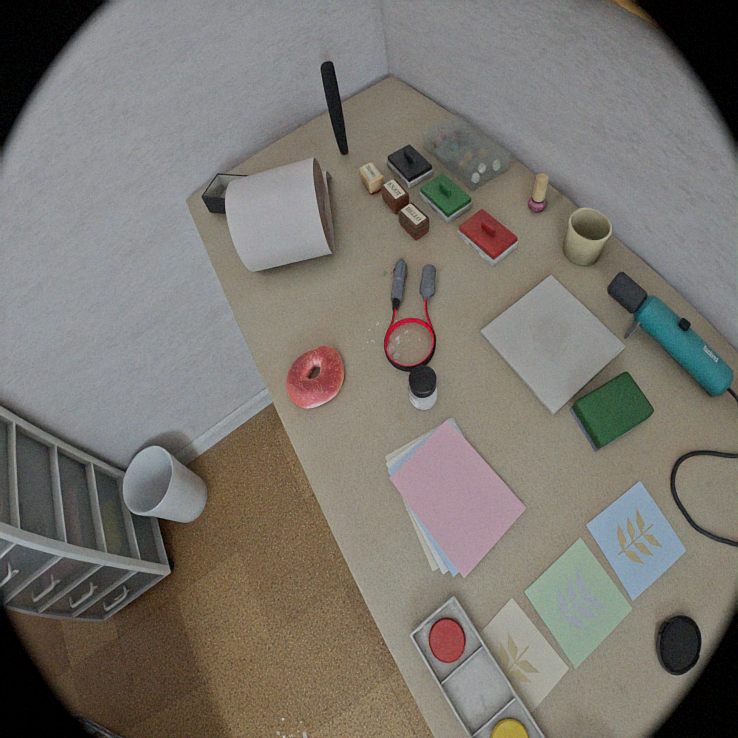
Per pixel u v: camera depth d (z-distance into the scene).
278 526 1.395
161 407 1.300
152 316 1.054
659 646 0.345
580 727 0.337
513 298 0.571
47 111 0.601
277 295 0.662
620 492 0.429
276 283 0.675
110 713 1.180
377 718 1.079
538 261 0.593
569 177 0.632
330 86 0.677
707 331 0.489
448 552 0.435
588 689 0.351
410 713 1.071
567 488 0.443
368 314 0.608
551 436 0.474
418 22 0.755
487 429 0.493
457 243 0.638
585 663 0.363
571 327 0.524
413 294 0.609
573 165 0.610
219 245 0.751
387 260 0.650
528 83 0.601
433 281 0.587
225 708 1.153
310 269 0.674
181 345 1.181
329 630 1.214
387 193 0.682
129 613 1.341
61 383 1.004
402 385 0.543
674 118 0.413
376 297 0.620
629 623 0.369
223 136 0.851
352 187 0.751
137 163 0.779
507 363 0.525
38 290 0.811
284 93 0.863
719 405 0.444
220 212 0.792
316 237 0.595
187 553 1.409
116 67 0.635
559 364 0.504
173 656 1.250
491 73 0.662
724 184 0.392
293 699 1.139
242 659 1.215
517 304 0.556
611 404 0.450
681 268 0.516
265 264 0.636
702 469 0.417
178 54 0.687
